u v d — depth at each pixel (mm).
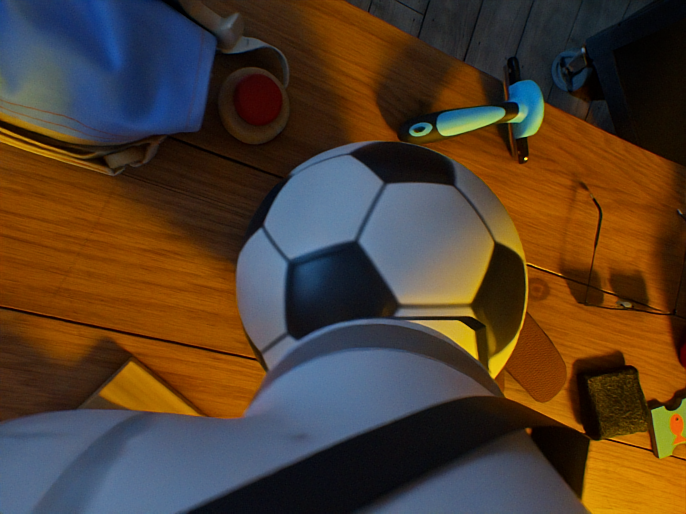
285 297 267
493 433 68
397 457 61
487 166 499
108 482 58
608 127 1476
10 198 371
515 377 521
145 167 397
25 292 381
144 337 413
